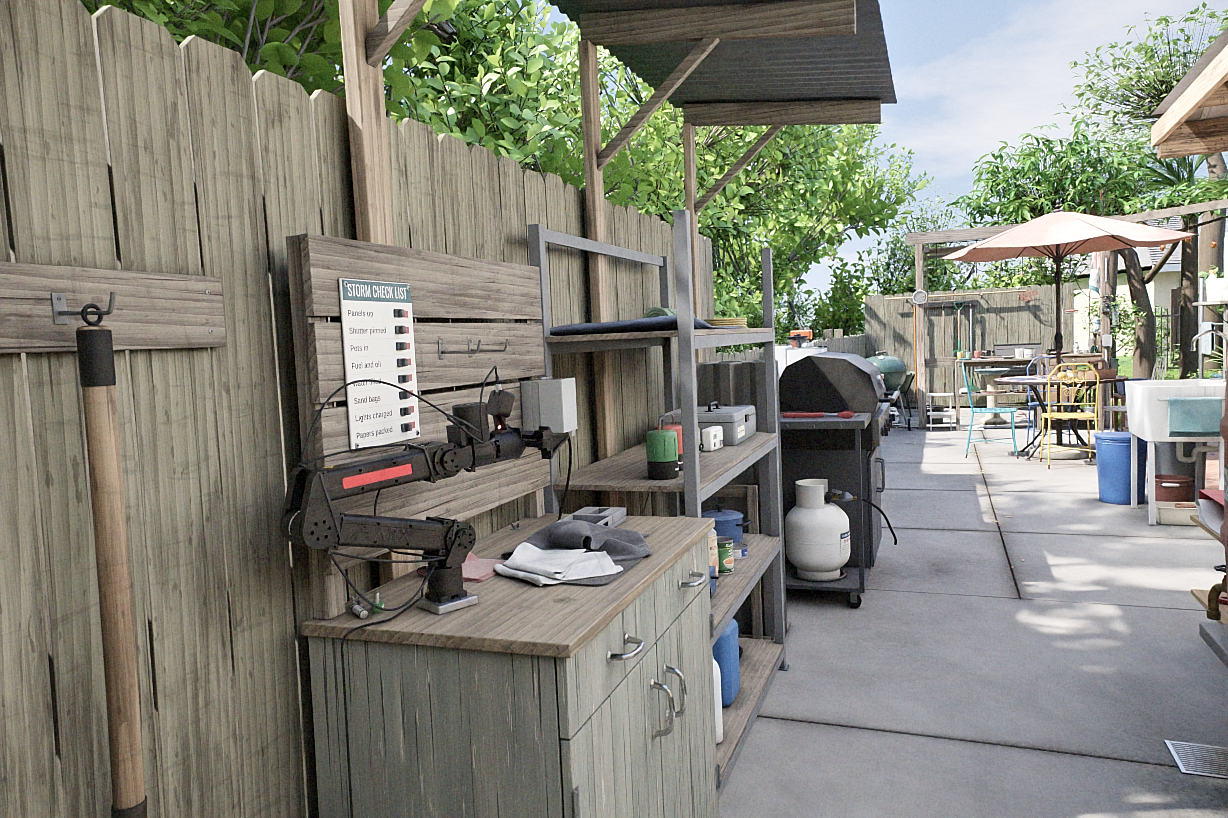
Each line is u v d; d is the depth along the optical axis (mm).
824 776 2565
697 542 2059
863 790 2482
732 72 3375
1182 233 7603
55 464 1147
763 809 2404
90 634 1190
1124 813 2334
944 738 2780
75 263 1179
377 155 1705
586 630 1371
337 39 5660
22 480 1108
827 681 3245
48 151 1149
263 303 1495
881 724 2882
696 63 2680
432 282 1772
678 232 2178
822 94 3631
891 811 2372
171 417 1314
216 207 1405
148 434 1276
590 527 1921
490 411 1599
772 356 3288
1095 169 13811
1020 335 13011
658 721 1752
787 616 3993
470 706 1395
